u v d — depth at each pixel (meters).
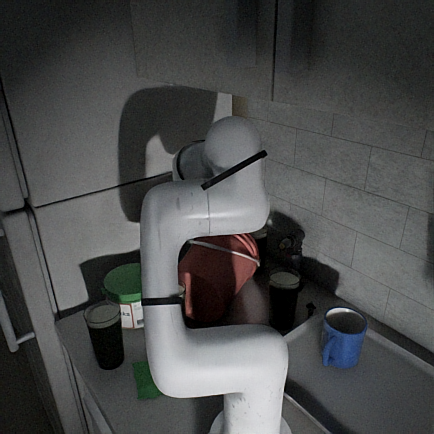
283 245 0.904
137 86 0.870
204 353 0.451
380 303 0.874
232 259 0.886
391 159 0.755
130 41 0.825
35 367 1.336
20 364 1.933
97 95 0.822
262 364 0.453
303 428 0.657
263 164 1.055
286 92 0.507
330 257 0.955
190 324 0.892
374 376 0.748
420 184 0.723
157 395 0.716
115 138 0.881
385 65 0.393
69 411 1.078
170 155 0.988
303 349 0.813
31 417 1.668
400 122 0.398
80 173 0.859
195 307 0.877
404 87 0.384
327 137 0.861
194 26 0.621
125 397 0.719
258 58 0.530
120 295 0.835
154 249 0.471
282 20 0.439
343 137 0.828
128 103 0.871
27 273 0.864
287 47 0.444
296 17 0.430
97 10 0.764
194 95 0.970
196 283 0.835
